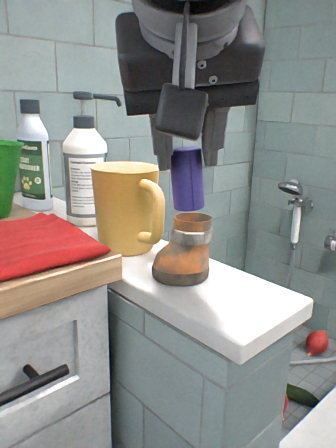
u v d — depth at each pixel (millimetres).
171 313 436
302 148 1346
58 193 973
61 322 455
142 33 252
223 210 1443
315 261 1391
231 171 1423
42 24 855
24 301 389
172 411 470
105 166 589
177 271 469
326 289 1380
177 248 471
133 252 558
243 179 1484
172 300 444
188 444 460
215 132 328
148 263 541
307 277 1425
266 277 1556
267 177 1467
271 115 1407
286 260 1475
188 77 213
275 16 1329
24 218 580
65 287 418
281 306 440
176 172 374
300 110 1326
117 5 966
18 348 433
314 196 1348
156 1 227
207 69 262
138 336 492
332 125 1259
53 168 949
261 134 1451
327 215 1327
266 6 1344
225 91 281
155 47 248
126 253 556
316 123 1295
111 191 526
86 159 642
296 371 1222
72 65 923
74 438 510
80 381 495
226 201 1443
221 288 477
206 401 421
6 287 374
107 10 951
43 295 402
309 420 887
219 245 1475
